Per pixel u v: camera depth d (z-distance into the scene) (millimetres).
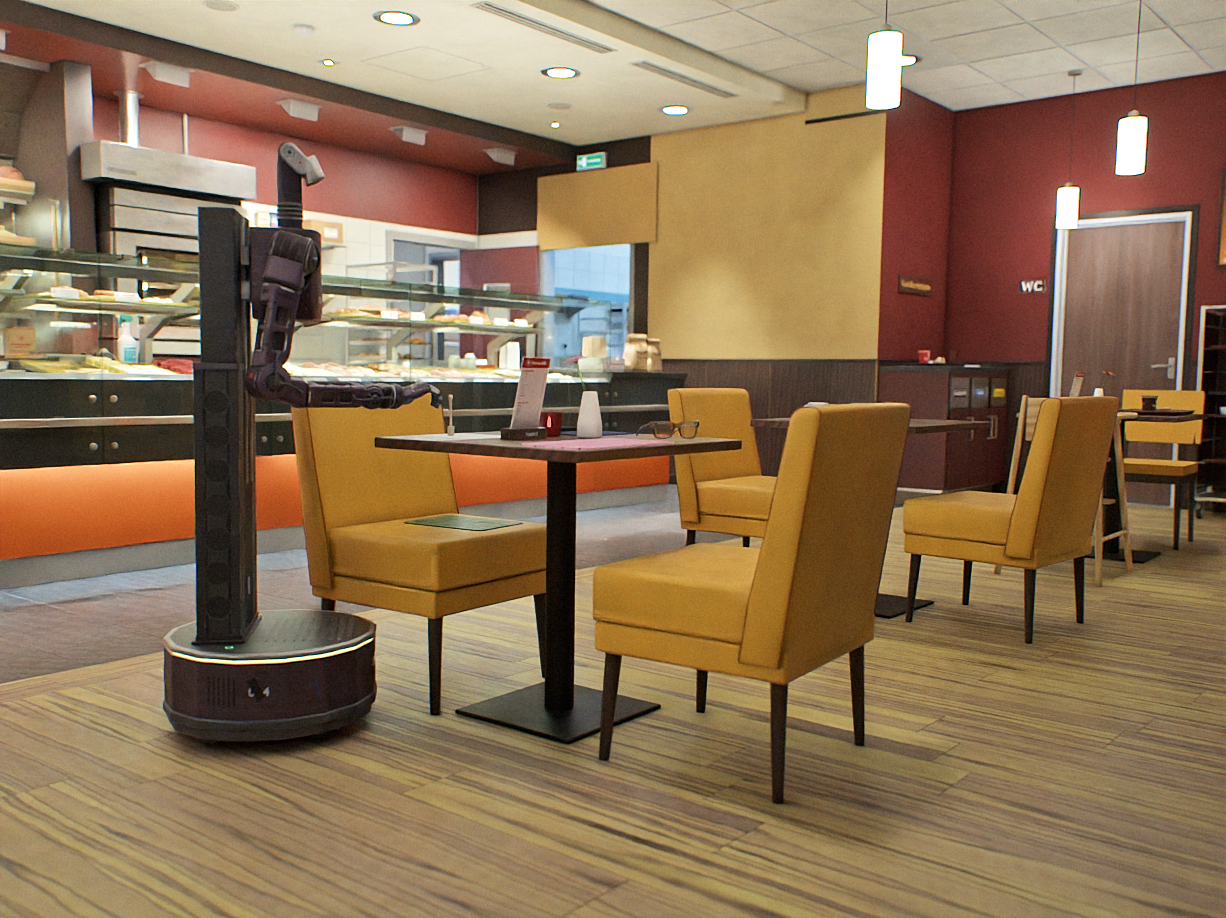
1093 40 7162
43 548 4772
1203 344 7505
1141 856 2214
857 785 2555
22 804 2399
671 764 2671
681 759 2706
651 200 9415
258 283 2767
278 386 2662
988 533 4007
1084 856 2206
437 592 2997
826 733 2920
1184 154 8016
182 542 5279
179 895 1991
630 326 9641
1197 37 7089
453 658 3623
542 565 3329
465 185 10587
